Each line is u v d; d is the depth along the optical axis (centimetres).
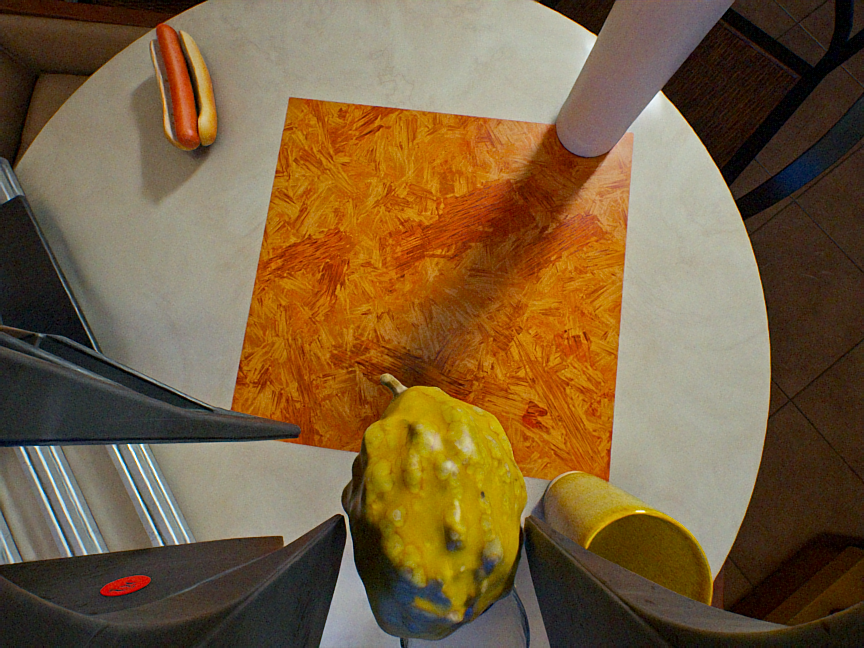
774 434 103.5
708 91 68.9
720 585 50.3
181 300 36.3
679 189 36.3
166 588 8.6
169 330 36.0
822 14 118.1
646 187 36.4
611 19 25.2
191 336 35.8
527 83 38.0
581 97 31.0
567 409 34.0
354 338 35.3
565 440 33.7
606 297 35.2
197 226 37.2
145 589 8.5
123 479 32.4
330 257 36.4
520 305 35.3
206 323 36.0
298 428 11.8
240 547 10.9
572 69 38.1
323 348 35.3
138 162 38.1
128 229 37.3
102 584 8.7
